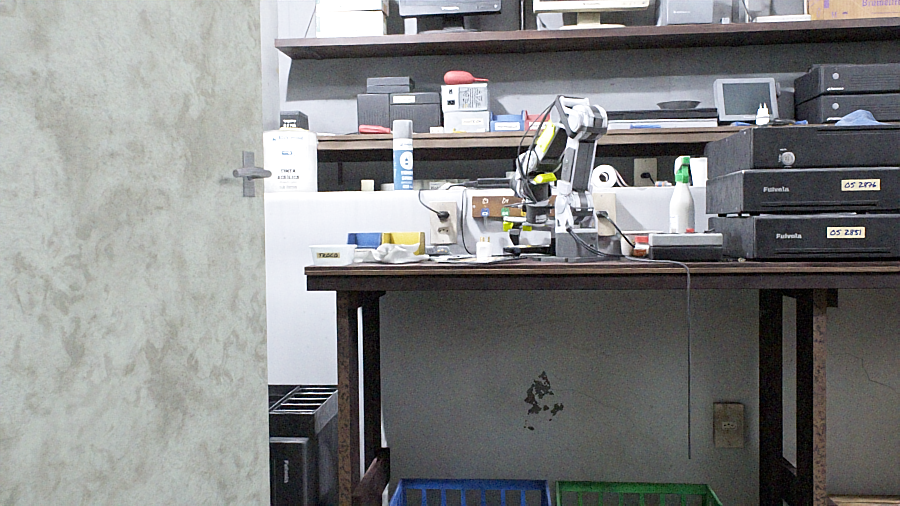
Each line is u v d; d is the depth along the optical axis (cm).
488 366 239.0
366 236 239.0
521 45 282.3
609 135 266.1
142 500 153.6
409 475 242.2
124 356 149.3
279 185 252.3
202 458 169.0
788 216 181.6
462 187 263.3
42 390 133.2
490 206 235.9
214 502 172.5
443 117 299.8
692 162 242.3
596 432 236.9
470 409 239.9
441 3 284.1
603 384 236.3
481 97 283.6
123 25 149.0
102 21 144.5
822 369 185.5
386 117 285.2
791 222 181.3
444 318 239.6
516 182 220.2
